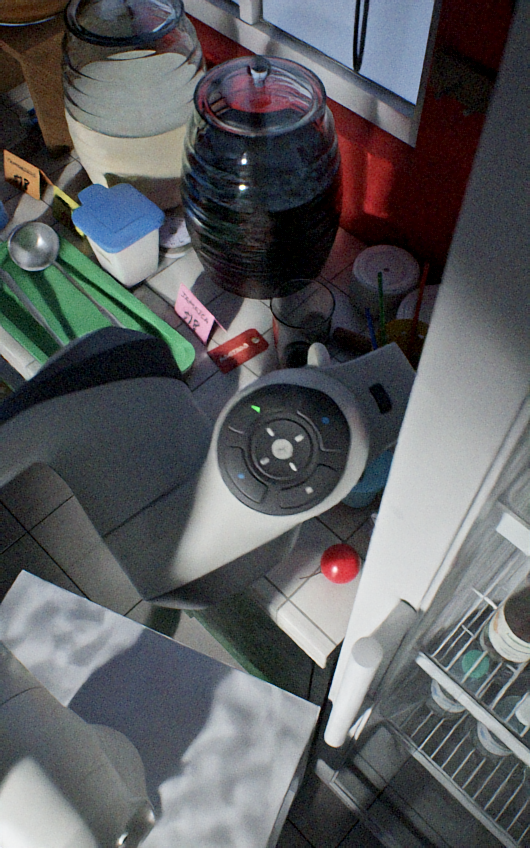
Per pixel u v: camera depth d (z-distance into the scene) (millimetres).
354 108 1209
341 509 1044
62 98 1350
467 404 337
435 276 1236
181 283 1189
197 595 437
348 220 1310
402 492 440
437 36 947
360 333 1206
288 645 1175
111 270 1235
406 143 1175
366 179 1210
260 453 386
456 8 903
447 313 308
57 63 1299
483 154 244
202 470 404
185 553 422
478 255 274
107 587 1833
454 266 287
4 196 1372
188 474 433
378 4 1079
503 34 880
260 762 902
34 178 1345
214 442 391
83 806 541
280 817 1447
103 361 432
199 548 418
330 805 1584
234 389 1150
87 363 430
